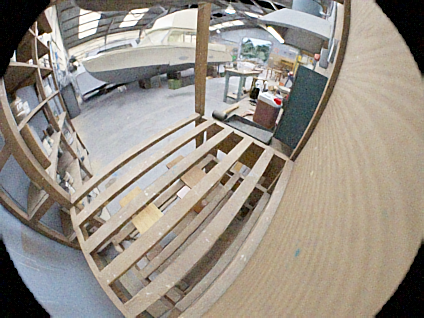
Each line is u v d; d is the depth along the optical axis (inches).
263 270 5.35
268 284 3.77
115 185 12.88
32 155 4.08
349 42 3.68
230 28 479.61
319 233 3.40
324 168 6.12
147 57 113.00
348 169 3.46
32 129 3.94
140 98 133.26
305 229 4.65
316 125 12.61
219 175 15.29
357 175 2.69
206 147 18.48
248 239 10.37
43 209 9.00
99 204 10.80
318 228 3.68
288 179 15.42
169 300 11.39
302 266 2.92
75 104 101.55
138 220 18.86
